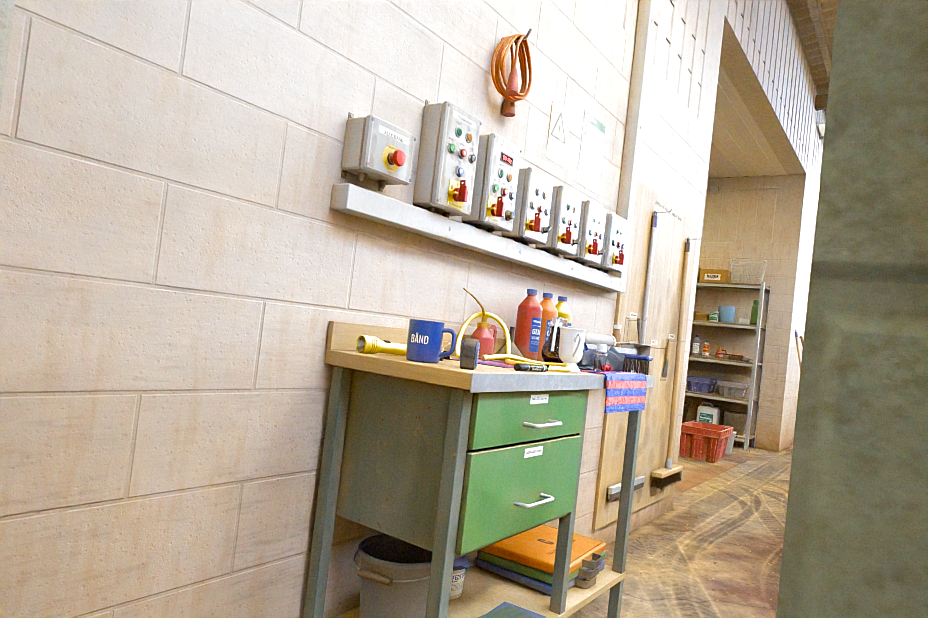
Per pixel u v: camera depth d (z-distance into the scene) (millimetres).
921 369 99
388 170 1542
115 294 1129
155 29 1150
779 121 5784
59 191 1044
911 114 102
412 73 1718
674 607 2467
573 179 2540
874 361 102
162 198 1185
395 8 1646
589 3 2534
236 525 1374
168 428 1230
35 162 1012
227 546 1359
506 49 1956
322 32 1459
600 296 2844
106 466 1140
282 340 1435
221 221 1287
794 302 7275
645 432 3422
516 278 2242
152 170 1165
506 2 2057
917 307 100
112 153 1106
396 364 1401
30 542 1049
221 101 1267
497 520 1436
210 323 1285
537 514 1592
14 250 999
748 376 7432
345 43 1517
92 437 1116
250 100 1320
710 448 5931
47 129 1023
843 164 107
